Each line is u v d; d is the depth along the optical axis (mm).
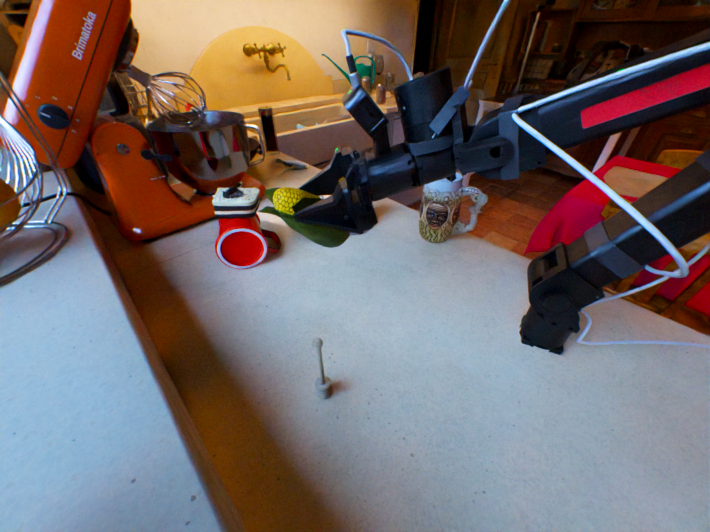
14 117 465
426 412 363
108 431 233
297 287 541
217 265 591
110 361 282
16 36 1107
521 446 334
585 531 277
